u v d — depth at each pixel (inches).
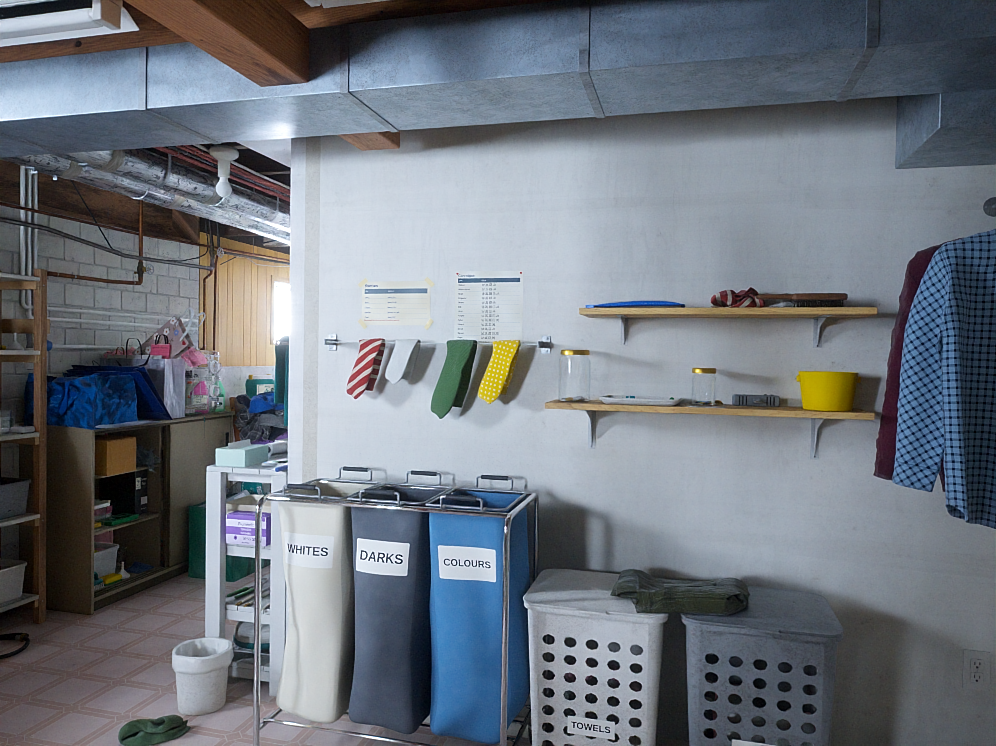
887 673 85.68
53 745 93.19
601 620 77.98
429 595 87.05
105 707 103.28
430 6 72.53
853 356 86.10
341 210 102.94
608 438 93.72
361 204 102.14
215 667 101.76
